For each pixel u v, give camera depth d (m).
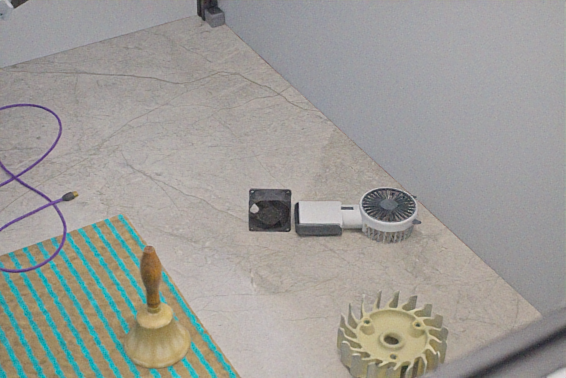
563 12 1.042
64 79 1.664
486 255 1.317
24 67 1.691
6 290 1.266
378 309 1.199
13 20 1.649
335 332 1.223
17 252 1.322
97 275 1.290
